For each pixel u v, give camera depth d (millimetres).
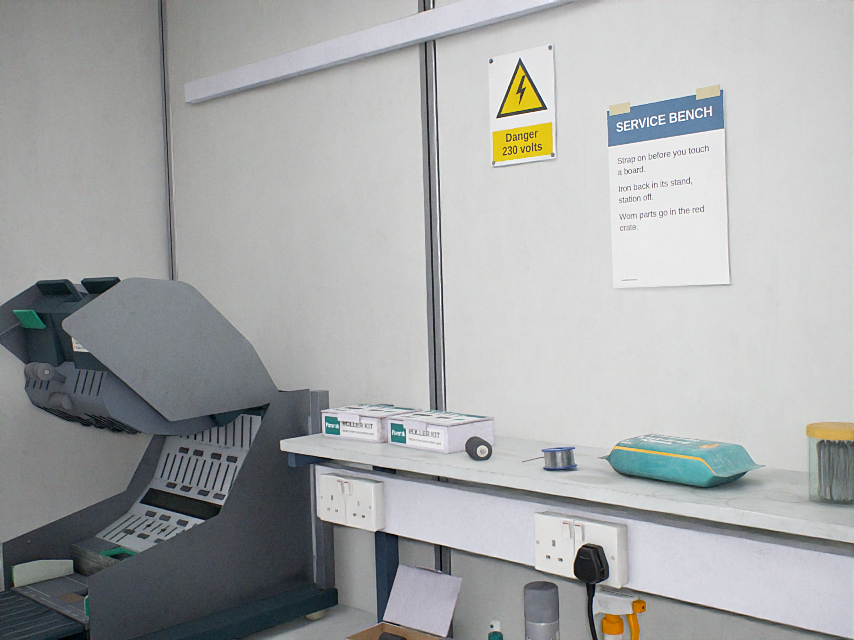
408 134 1985
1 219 2324
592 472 1461
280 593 2080
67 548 2137
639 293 1629
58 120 2421
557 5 1698
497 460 1580
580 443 1729
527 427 1810
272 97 2290
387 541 2005
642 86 1604
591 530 1388
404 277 2015
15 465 2354
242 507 2014
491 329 1858
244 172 2382
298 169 2237
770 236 1466
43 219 2397
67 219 2440
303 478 2127
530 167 1773
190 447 2225
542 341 1775
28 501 2377
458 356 1921
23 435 2367
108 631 1805
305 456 1858
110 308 1801
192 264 2564
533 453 1633
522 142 1775
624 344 1654
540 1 1696
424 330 1983
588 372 1709
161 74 2612
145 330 1853
